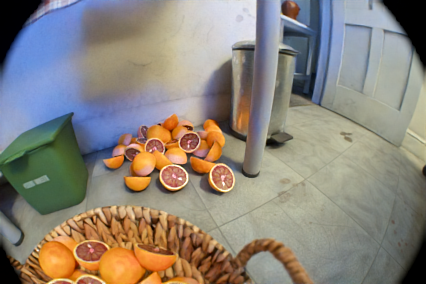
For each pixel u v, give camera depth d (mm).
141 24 398
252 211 341
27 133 248
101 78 436
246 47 424
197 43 528
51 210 279
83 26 299
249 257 163
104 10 304
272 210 340
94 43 356
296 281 100
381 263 164
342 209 316
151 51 472
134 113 567
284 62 420
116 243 251
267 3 196
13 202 263
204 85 642
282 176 438
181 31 475
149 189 396
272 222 313
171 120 557
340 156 522
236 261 171
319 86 1149
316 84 1169
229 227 309
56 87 355
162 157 419
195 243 228
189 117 692
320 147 579
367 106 767
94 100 461
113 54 413
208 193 390
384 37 436
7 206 239
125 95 514
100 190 380
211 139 514
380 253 184
